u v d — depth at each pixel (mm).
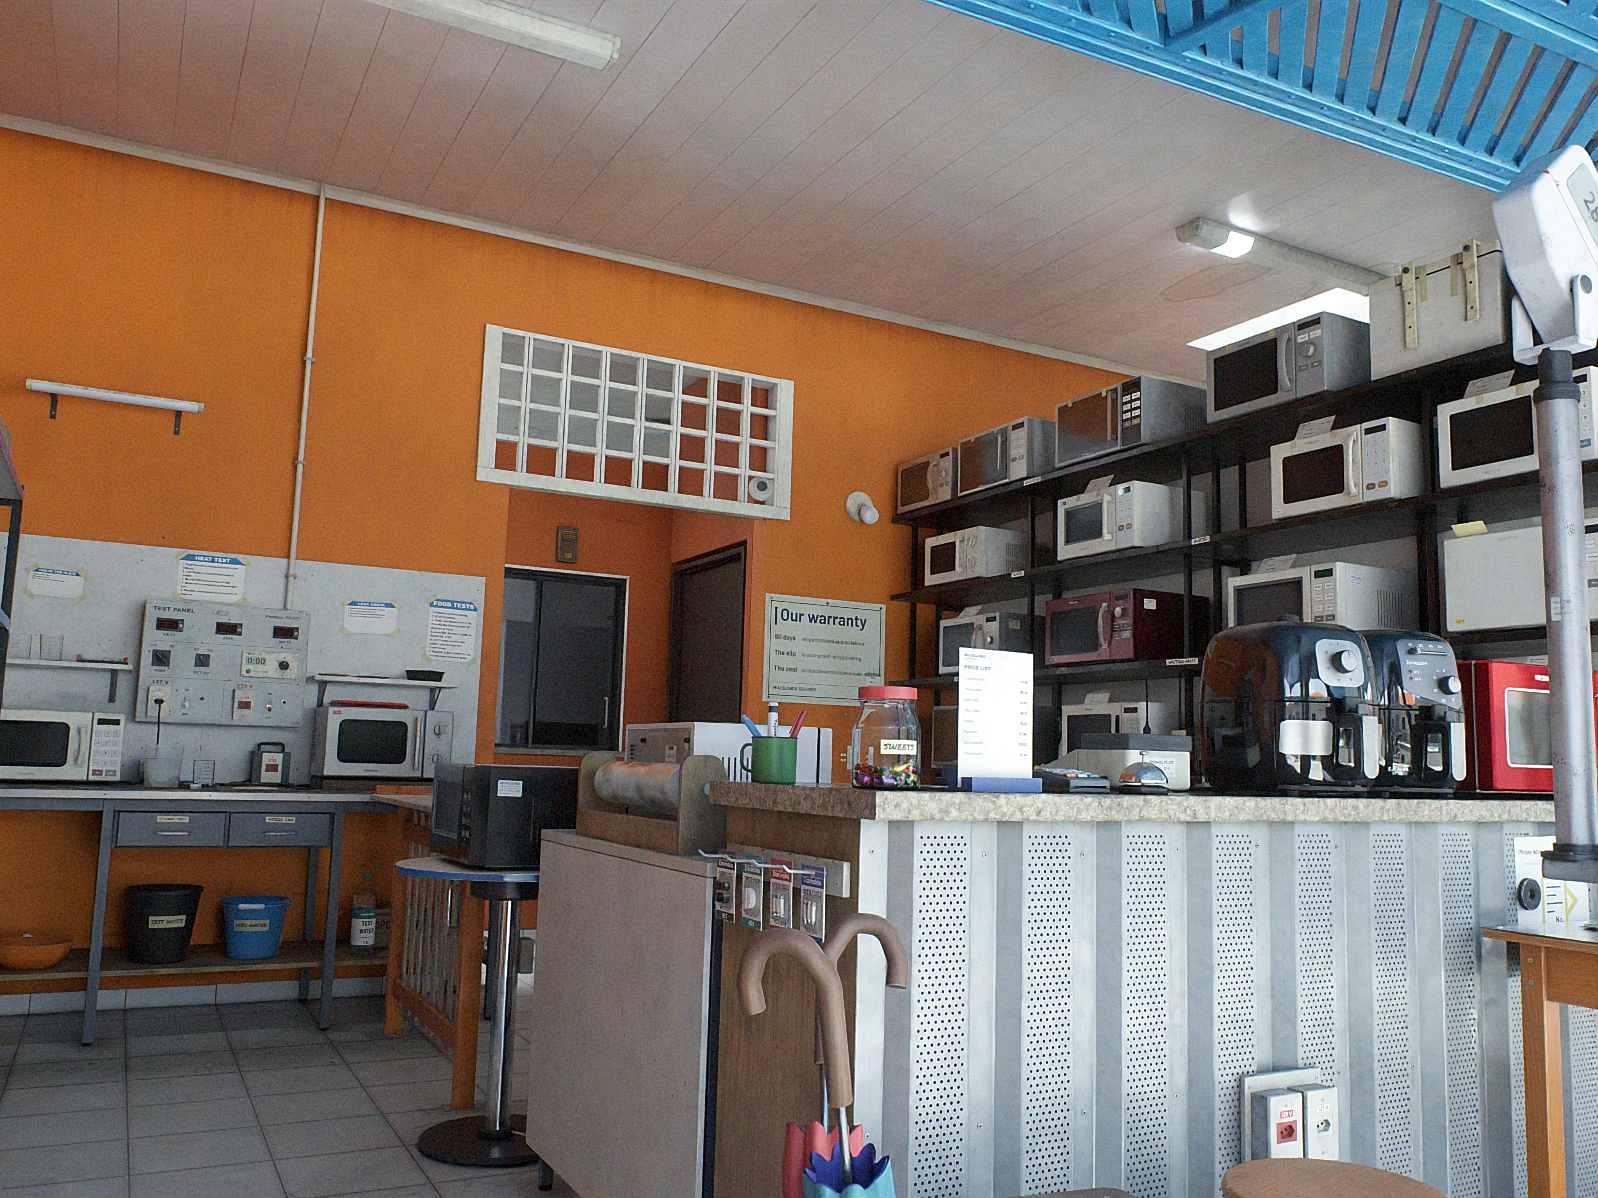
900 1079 1782
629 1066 2475
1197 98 4581
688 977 2265
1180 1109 2051
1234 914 2100
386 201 5613
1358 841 2284
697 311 6321
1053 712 5881
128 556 4993
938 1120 1833
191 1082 3823
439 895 4164
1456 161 2657
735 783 2144
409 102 4769
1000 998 1894
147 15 4234
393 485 5528
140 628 4989
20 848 4737
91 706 4881
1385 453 4085
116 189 5113
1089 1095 1966
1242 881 2116
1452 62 4293
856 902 1808
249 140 5100
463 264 5773
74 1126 3343
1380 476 4094
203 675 4910
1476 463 3811
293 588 5276
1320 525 4317
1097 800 1932
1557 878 1687
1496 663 2593
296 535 5272
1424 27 4098
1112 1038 1969
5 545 4796
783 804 1985
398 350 5595
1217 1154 2032
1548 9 2003
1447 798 2483
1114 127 4809
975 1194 1849
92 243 5052
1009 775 1953
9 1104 3522
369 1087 3835
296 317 5401
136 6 4183
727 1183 2090
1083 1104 1958
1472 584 3755
